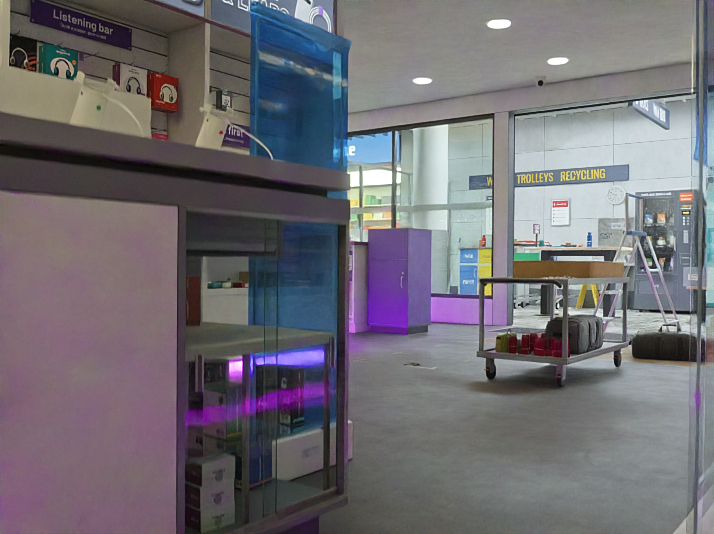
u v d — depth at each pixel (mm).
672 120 11131
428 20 5850
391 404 3483
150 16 4064
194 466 1490
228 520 1524
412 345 6078
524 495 2106
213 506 1496
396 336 6842
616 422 3108
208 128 1659
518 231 12686
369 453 2568
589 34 6150
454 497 2084
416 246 7104
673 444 2722
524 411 3336
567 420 3144
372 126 9242
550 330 4286
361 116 9348
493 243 8216
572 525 1860
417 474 2313
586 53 6701
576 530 1825
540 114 11753
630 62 6974
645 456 2547
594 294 11595
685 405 3499
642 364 4983
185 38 4273
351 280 7204
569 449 2642
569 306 12120
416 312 7117
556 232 12266
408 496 2091
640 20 5778
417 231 7116
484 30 6083
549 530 1825
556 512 1960
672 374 4520
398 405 3459
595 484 2215
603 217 11782
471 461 2472
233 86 4811
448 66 7200
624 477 2290
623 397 3709
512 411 3334
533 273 4498
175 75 4327
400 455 2545
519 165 12674
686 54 6681
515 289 12205
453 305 8529
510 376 4400
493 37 6268
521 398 3666
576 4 5447
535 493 2125
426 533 1800
